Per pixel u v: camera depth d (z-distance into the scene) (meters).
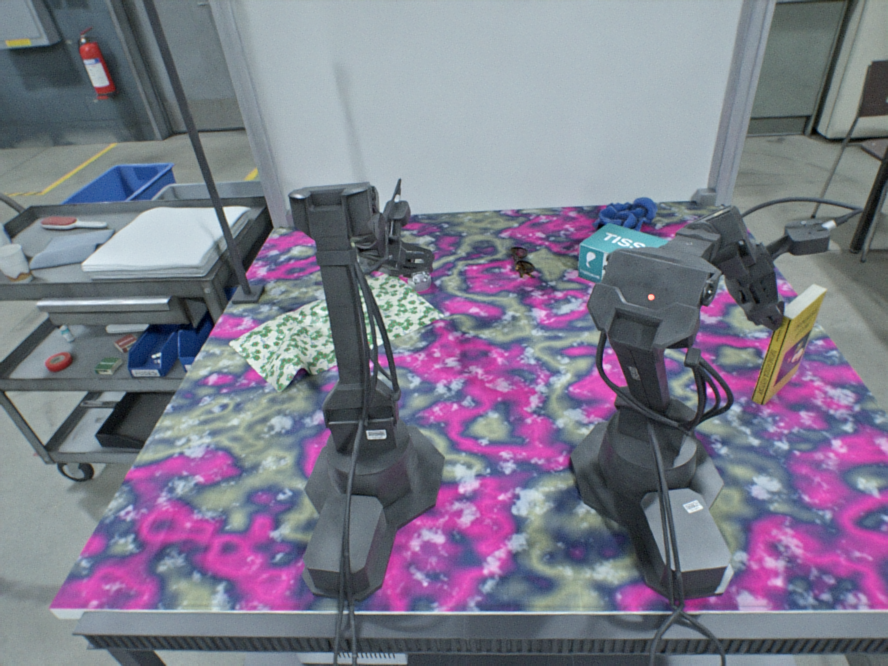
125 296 1.488
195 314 1.546
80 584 0.798
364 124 1.477
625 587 0.740
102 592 0.787
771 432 0.920
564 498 0.853
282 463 0.945
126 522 0.875
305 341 1.176
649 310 0.524
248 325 1.259
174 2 4.548
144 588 0.787
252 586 0.779
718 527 0.797
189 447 0.988
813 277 2.736
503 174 1.544
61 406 2.405
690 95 1.403
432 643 0.722
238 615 0.751
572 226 1.502
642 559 0.758
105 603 0.774
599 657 1.271
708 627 0.696
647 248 0.596
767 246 0.796
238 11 1.330
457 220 1.576
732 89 1.391
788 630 0.686
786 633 0.683
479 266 1.380
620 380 1.040
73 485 2.064
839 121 3.858
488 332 1.178
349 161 1.538
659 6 1.291
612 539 0.795
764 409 0.960
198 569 0.804
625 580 0.747
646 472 0.787
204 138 5.044
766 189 3.489
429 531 0.826
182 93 1.070
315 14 1.328
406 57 1.377
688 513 0.756
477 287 1.310
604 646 0.710
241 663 1.538
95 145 5.130
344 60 1.386
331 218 0.703
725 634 0.688
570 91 1.409
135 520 0.877
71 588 0.795
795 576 0.734
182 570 0.805
